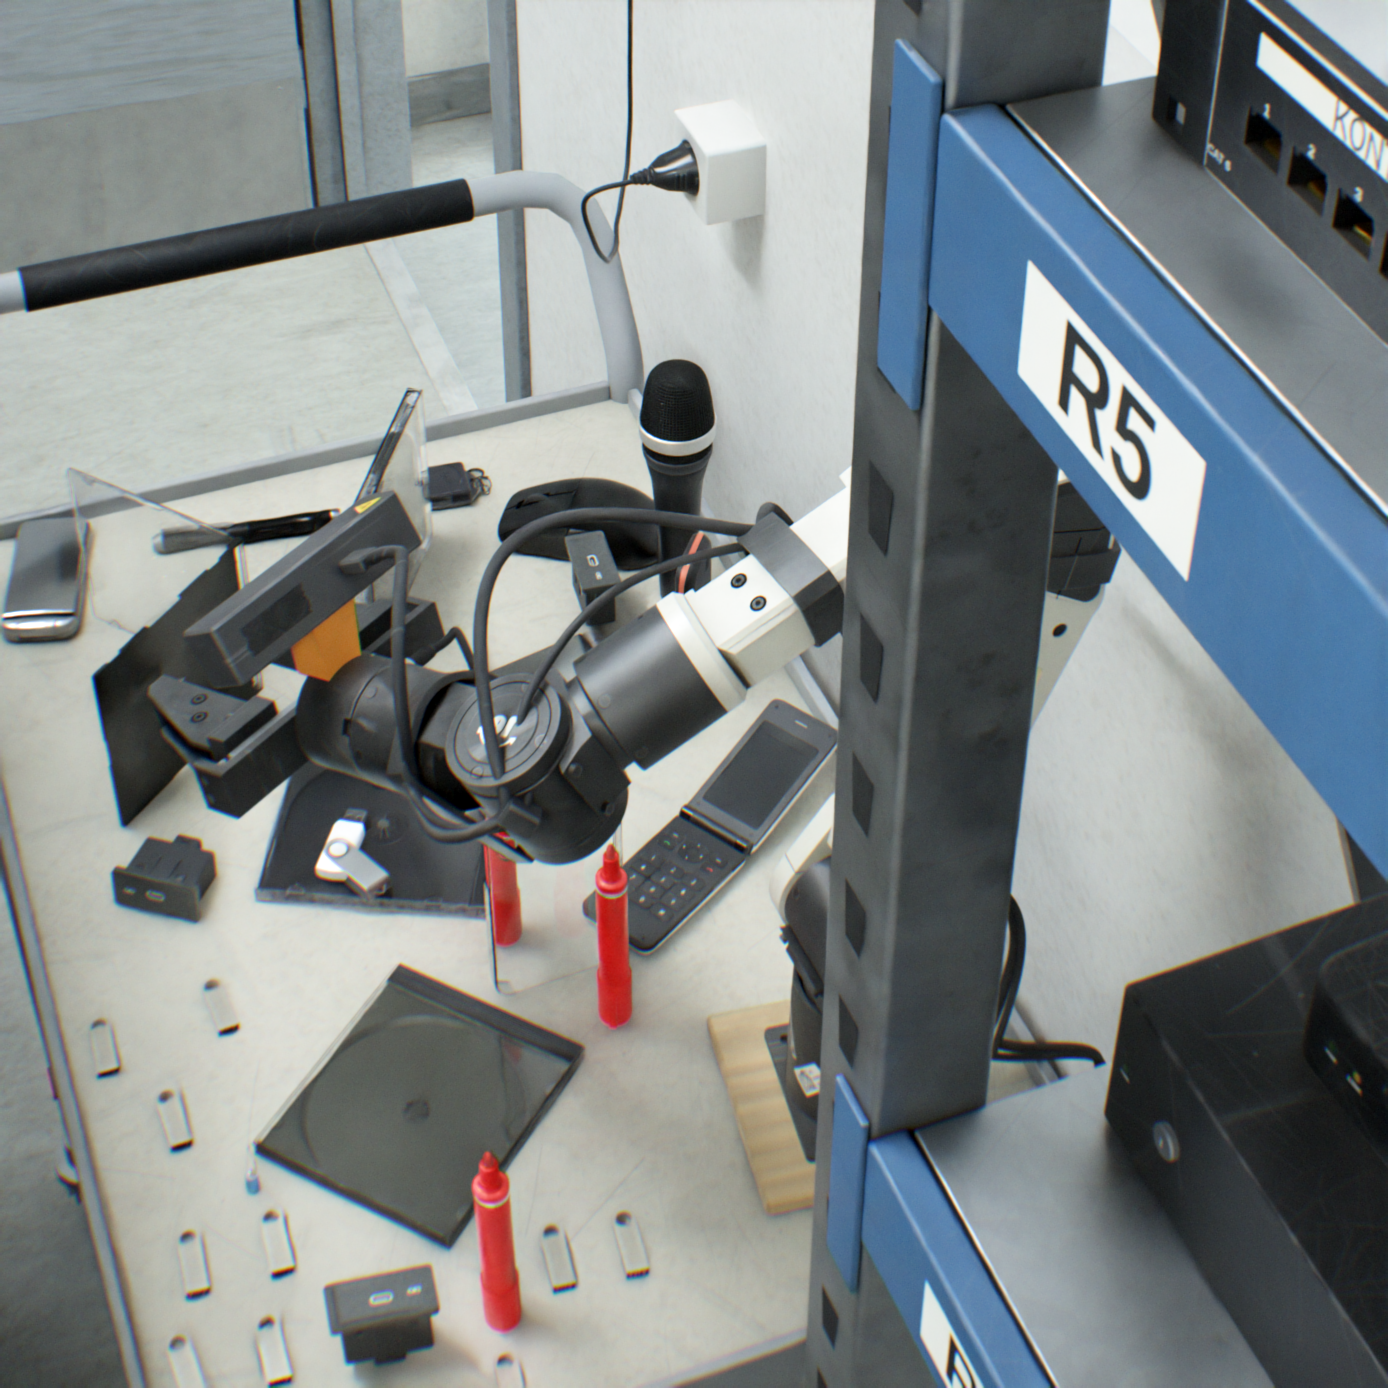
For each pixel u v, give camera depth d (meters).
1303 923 0.724
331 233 1.770
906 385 0.574
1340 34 0.472
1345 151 0.463
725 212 1.735
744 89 1.737
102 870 1.457
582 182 2.178
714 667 1.079
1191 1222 0.692
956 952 0.697
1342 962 0.668
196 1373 1.184
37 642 1.616
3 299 1.691
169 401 3.147
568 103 2.169
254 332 3.275
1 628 1.626
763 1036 1.362
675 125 1.752
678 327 1.998
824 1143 0.779
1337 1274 0.625
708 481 2.007
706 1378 1.188
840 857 0.703
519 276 2.431
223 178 3.313
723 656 1.090
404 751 1.087
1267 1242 0.648
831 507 1.111
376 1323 1.166
